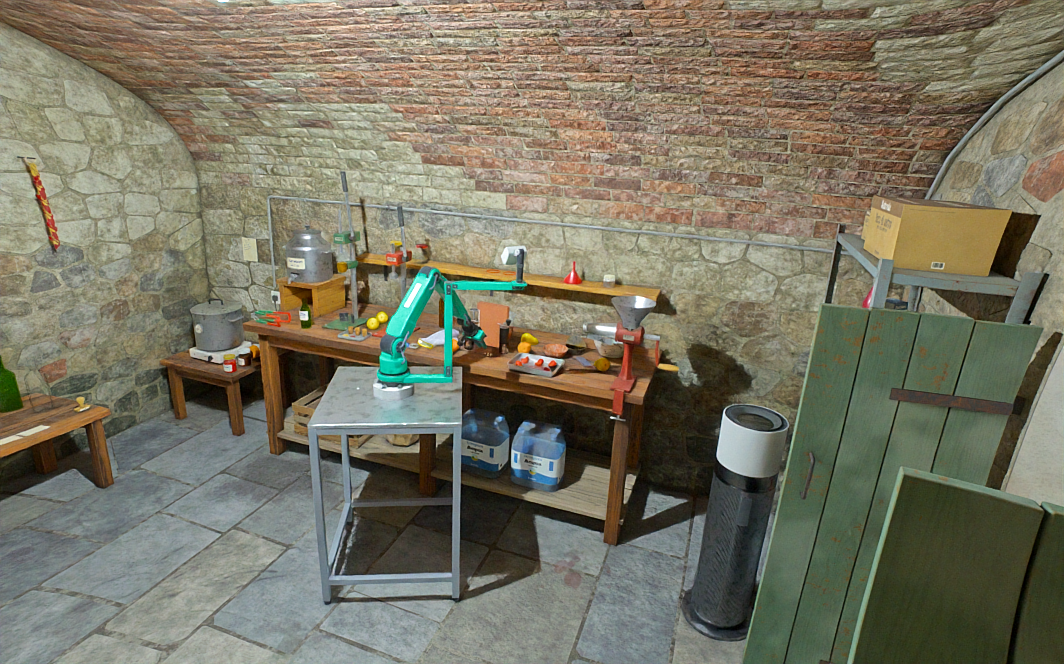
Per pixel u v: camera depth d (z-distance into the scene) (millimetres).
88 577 2572
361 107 3080
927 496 769
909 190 2542
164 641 2261
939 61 1896
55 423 2927
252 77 2987
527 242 3317
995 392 1588
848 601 1872
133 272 3660
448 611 2477
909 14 1666
